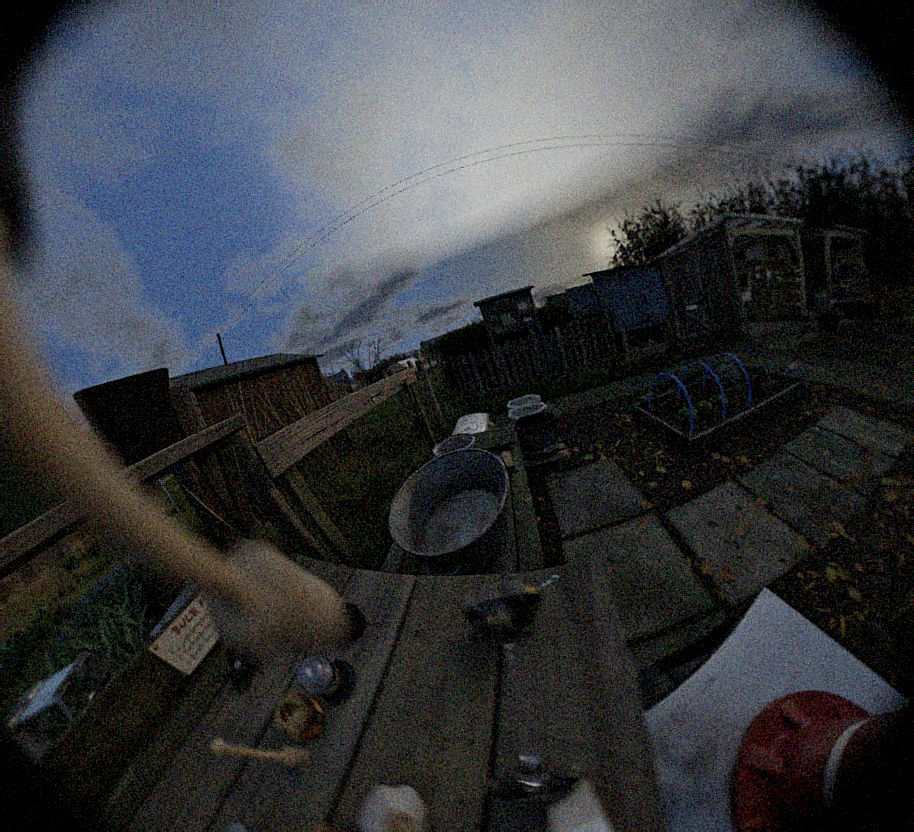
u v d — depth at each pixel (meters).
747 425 0.635
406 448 2.965
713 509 0.503
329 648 0.157
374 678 0.120
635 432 1.405
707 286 1.708
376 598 0.237
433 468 0.862
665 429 1.106
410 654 0.148
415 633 0.175
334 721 0.066
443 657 0.140
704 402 0.950
